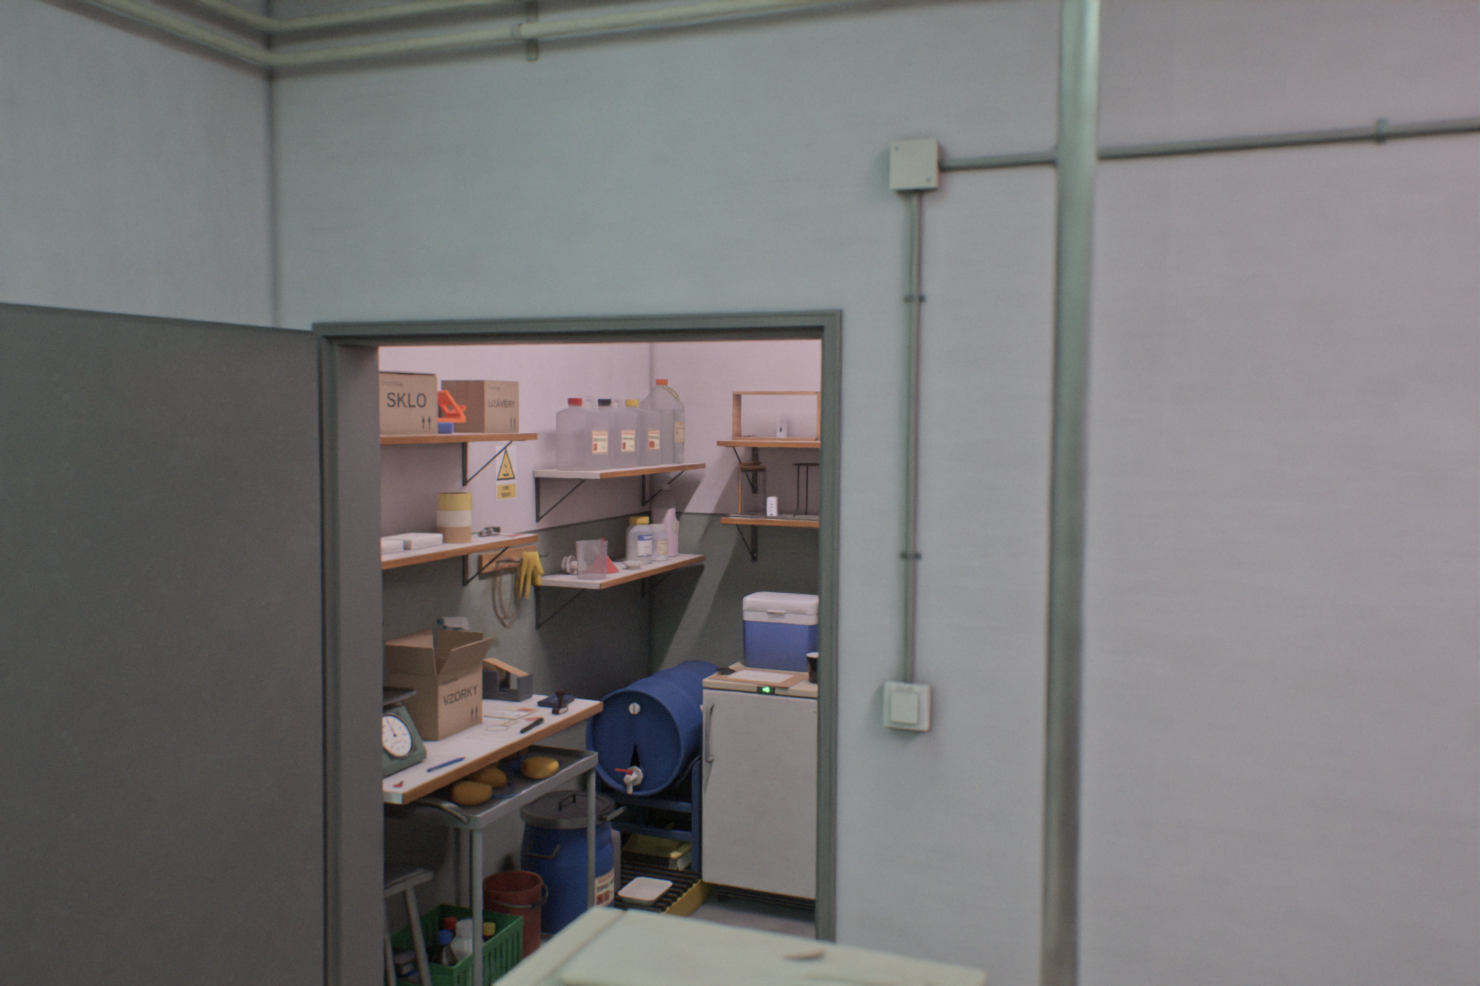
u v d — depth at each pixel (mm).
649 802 4714
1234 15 2015
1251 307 2027
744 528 5117
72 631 2144
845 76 2255
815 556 5009
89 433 2162
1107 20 2086
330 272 2700
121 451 2221
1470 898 1960
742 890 4632
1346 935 2027
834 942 2346
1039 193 2140
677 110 2380
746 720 4519
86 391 2154
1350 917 2023
